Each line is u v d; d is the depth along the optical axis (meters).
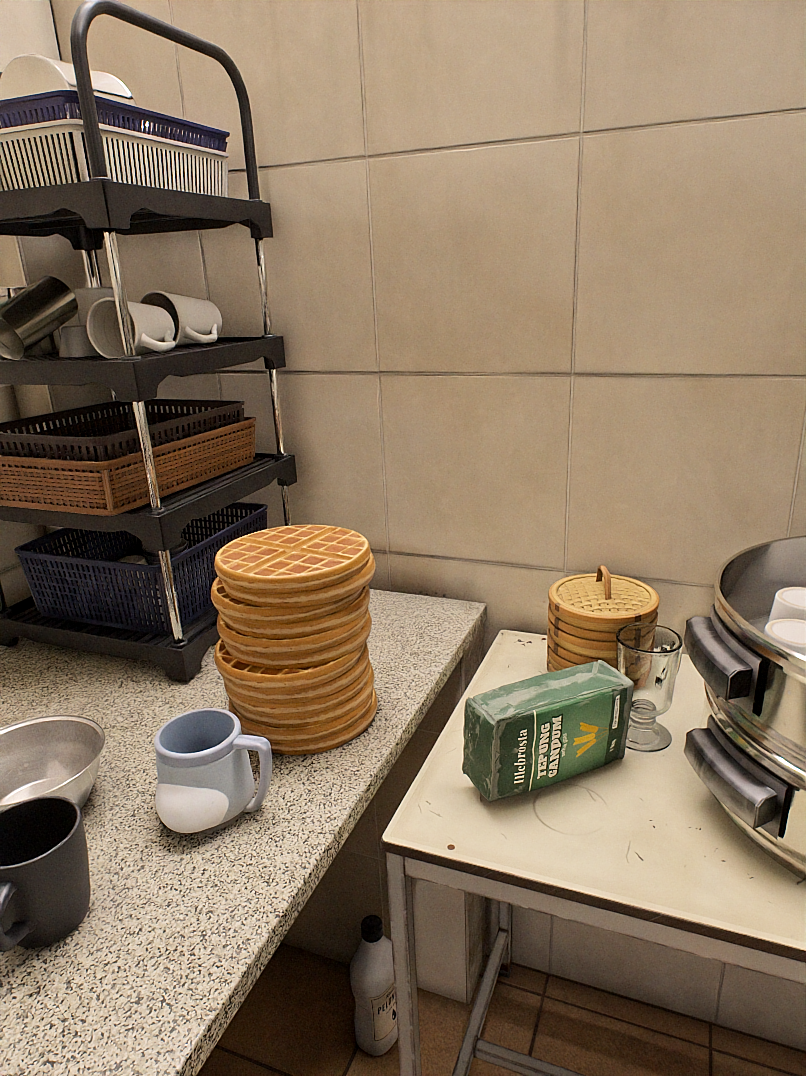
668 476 1.014
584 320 0.985
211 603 1.101
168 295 1.033
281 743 0.813
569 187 0.937
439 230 1.015
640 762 0.850
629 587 1.003
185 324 1.046
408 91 0.969
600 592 0.982
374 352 1.112
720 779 0.705
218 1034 0.542
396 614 1.159
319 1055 1.287
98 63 1.117
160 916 0.621
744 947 0.636
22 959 0.586
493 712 0.762
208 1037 0.530
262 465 1.158
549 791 0.809
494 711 0.763
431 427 1.120
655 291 0.941
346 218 1.058
